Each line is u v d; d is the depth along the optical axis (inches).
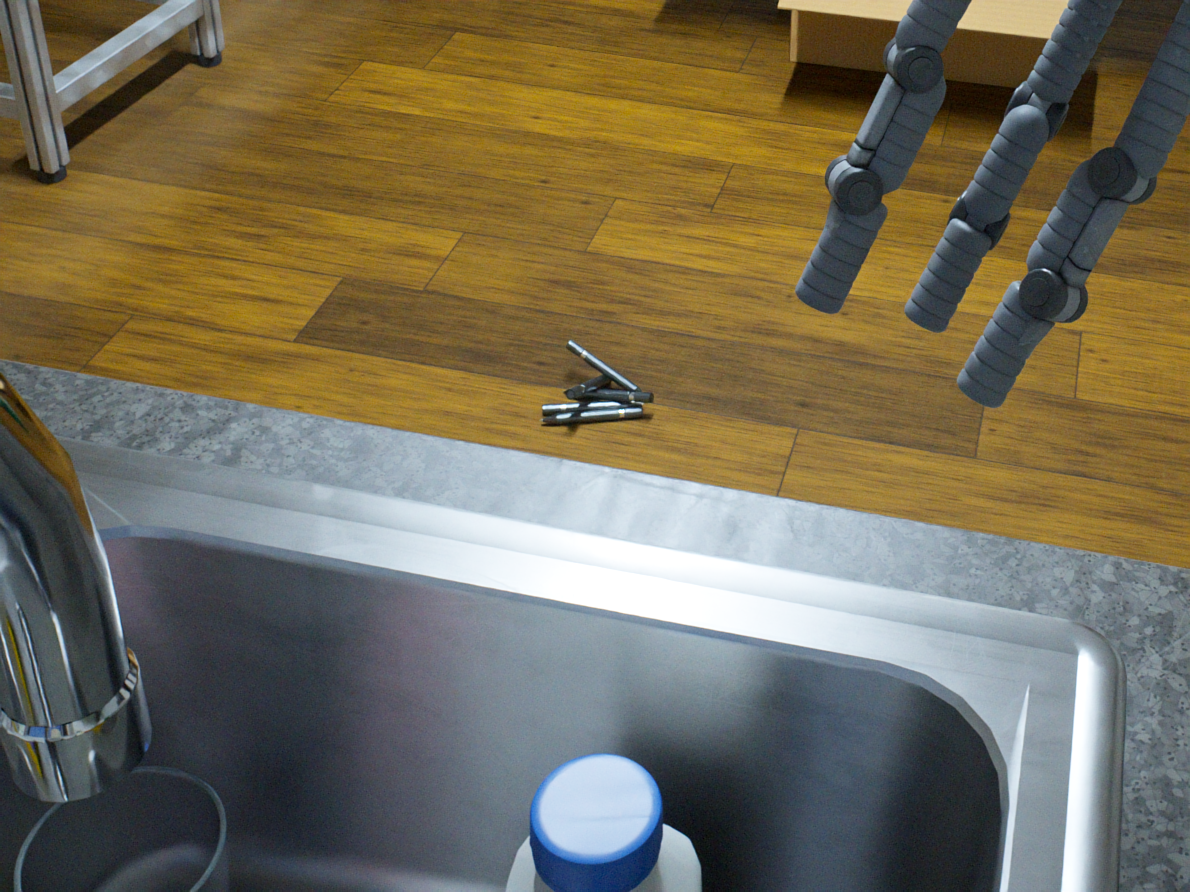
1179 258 96.82
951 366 86.32
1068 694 22.61
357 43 113.37
